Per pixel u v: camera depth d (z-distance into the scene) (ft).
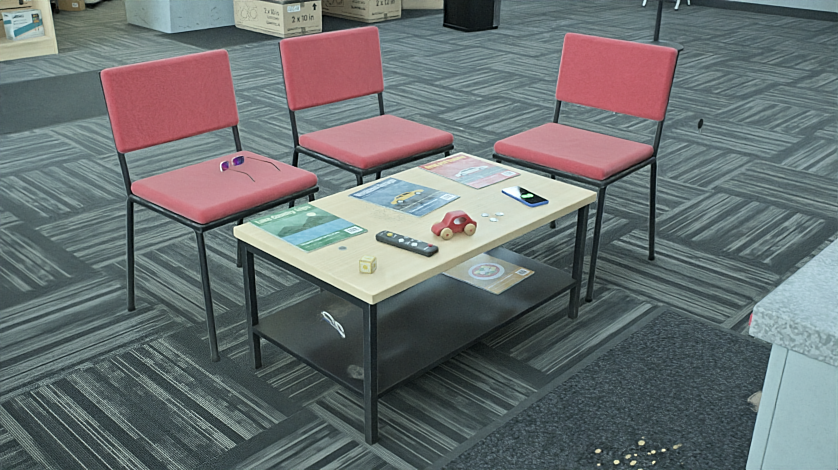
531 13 28.539
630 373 7.968
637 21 27.278
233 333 8.581
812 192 12.674
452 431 7.128
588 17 27.907
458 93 18.054
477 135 15.183
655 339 8.559
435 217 7.706
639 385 7.783
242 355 8.195
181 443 6.929
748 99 17.915
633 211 11.855
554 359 8.208
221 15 25.090
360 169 9.049
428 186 8.464
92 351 8.226
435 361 7.259
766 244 10.855
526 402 7.522
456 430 7.141
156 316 8.884
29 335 8.490
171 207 7.792
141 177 12.865
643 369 8.036
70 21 25.701
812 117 16.638
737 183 12.999
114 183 12.604
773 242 10.918
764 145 14.860
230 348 8.312
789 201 12.308
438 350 7.421
